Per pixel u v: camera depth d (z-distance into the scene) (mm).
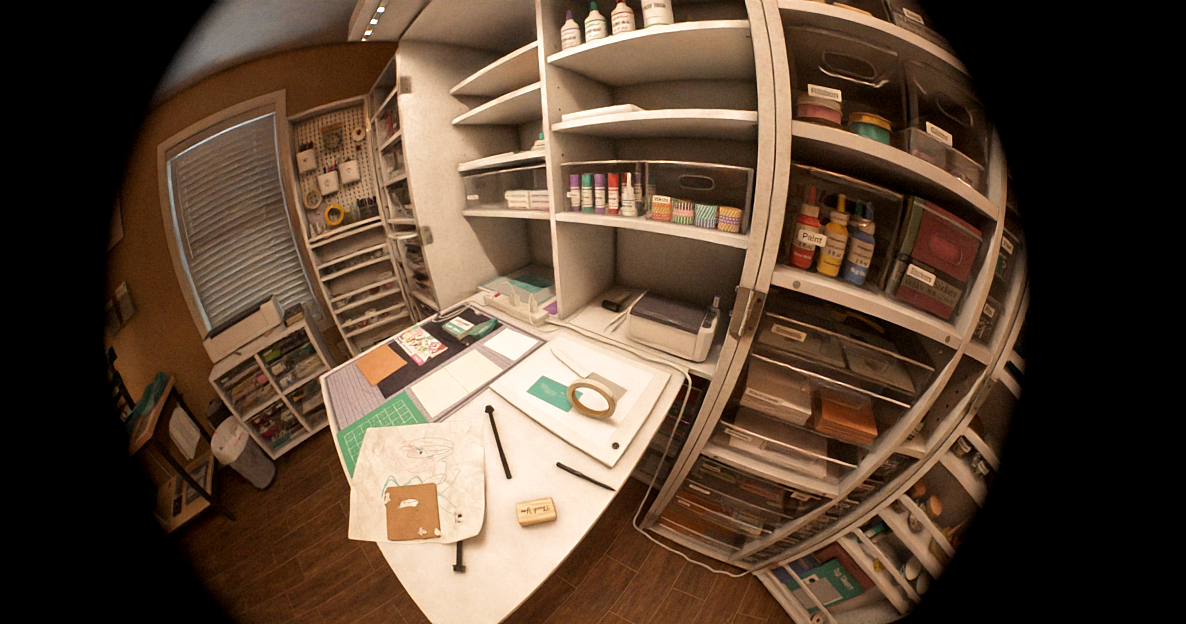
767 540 415
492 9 487
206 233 546
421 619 421
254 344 770
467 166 857
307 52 631
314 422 1098
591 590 601
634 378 589
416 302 1290
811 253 248
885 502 162
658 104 677
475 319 881
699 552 667
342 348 1467
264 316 849
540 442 467
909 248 141
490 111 732
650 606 511
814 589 255
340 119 839
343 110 827
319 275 1002
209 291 629
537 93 599
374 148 952
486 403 559
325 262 1043
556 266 772
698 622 404
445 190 896
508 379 611
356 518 284
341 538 630
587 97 655
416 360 690
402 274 1281
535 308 831
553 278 1160
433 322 877
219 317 710
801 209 245
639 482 1007
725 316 807
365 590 452
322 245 1041
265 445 765
